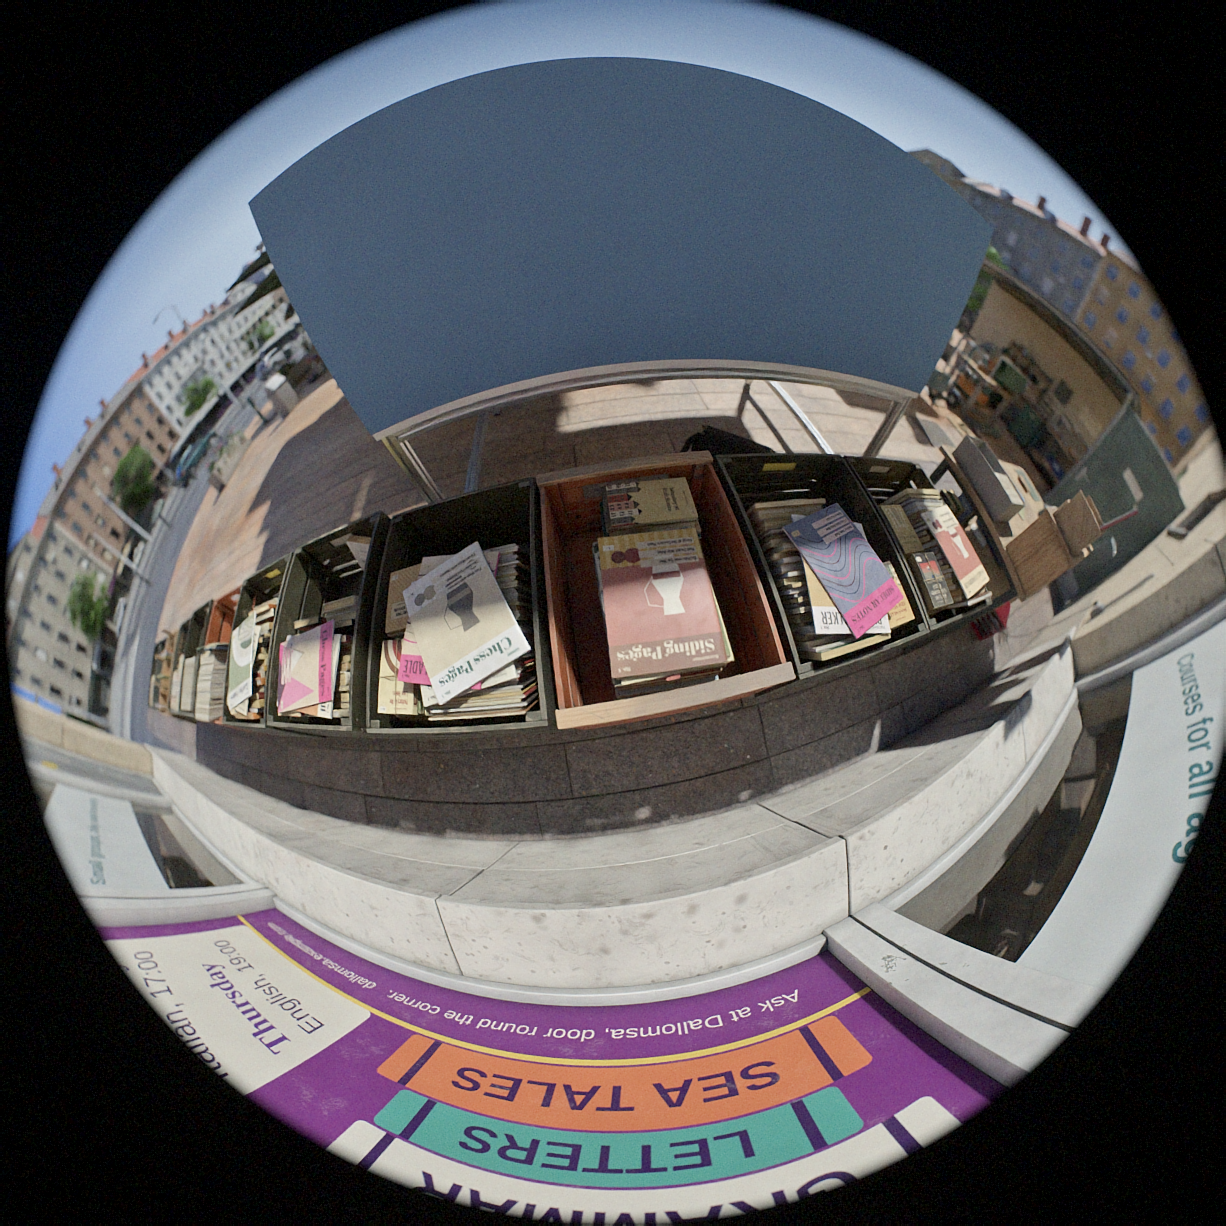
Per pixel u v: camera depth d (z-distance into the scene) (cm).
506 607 60.1
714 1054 13.8
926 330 46.7
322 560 80.5
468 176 16.3
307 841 57.0
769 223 31.4
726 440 133.0
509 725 54.7
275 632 59.9
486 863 74.5
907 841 42.9
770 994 26.0
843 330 56.4
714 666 59.9
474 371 61.4
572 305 51.6
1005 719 48.7
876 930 28.2
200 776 63.2
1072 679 44.0
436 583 62.9
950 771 47.5
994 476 54.6
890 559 68.3
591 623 89.4
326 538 72.6
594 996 32.8
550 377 69.4
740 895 44.4
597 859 77.2
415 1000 22.1
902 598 56.4
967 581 57.9
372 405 58.3
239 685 49.7
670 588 61.1
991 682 96.7
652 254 41.6
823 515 64.9
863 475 87.7
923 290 33.9
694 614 59.0
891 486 93.5
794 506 71.2
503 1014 25.7
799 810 79.0
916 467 80.4
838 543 62.0
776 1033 14.9
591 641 87.5
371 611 65.8
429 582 63.1
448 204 21.0
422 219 21.9
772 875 45.5
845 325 54.6
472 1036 16.6
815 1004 18.5
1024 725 45.6
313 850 51.9
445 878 58.9
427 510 76.9
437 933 39.8
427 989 27.5
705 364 71.5
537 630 61.4
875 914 33.3
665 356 68.0
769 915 41.5
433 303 41.4
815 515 64.9
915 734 99.3
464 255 33.6
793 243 35.1
